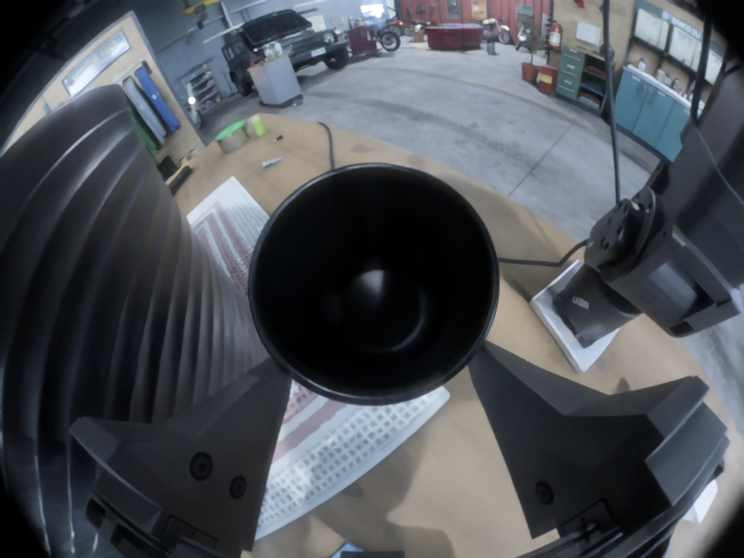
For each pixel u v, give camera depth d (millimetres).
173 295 84
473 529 109
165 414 64
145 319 63
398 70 3171
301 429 170
